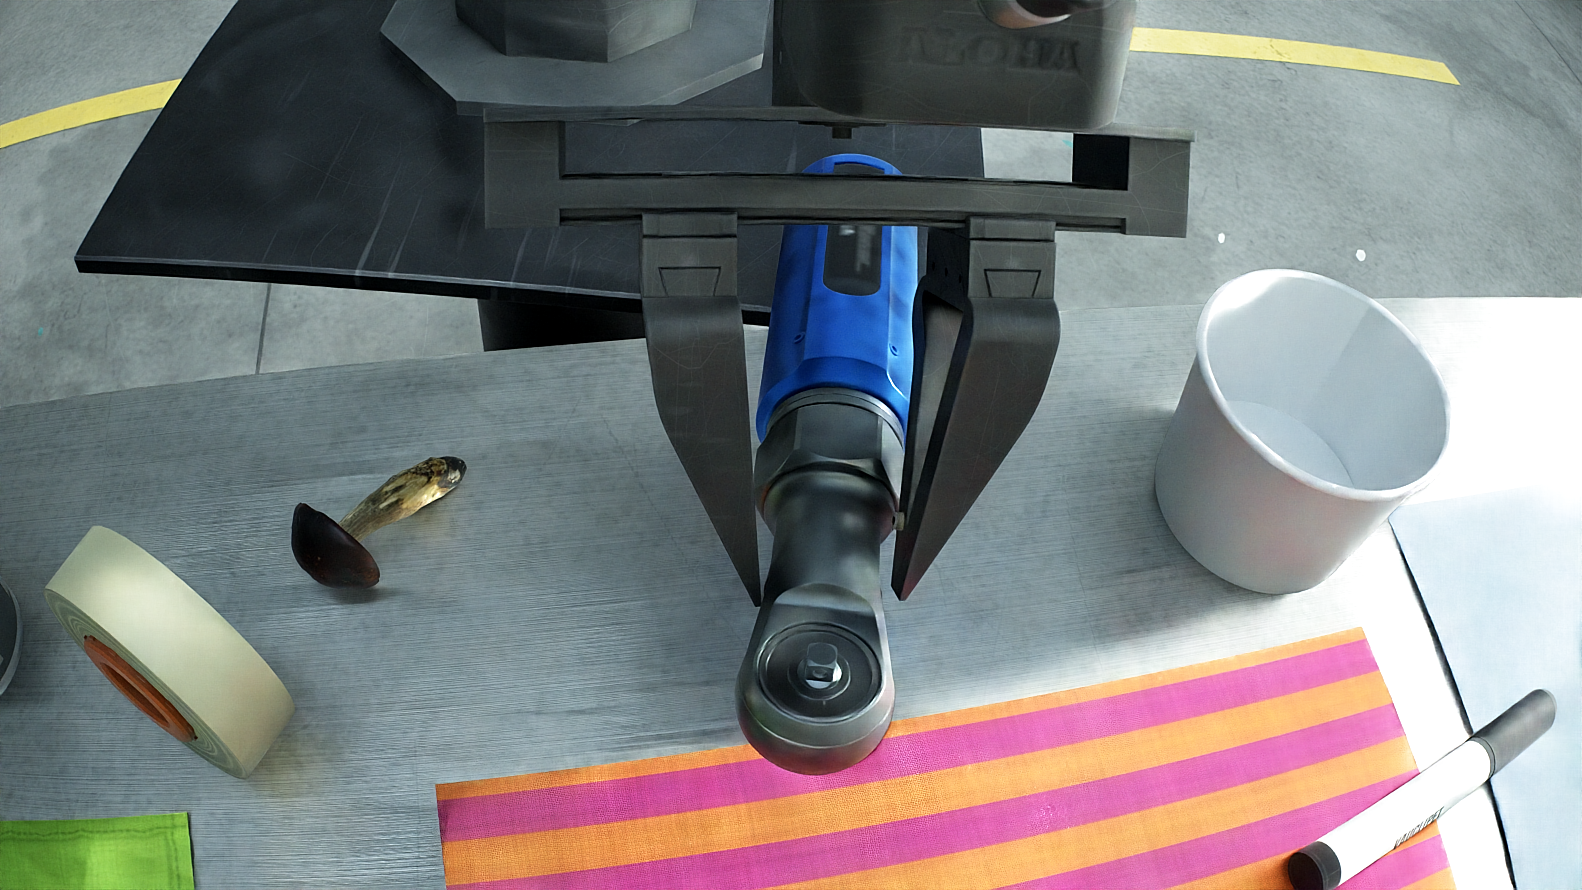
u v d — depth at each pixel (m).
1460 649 0.398
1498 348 0.498
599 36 0.583
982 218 0.256
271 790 0.333
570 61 0.595
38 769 0.321
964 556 0.405
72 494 0.383
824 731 0.254
